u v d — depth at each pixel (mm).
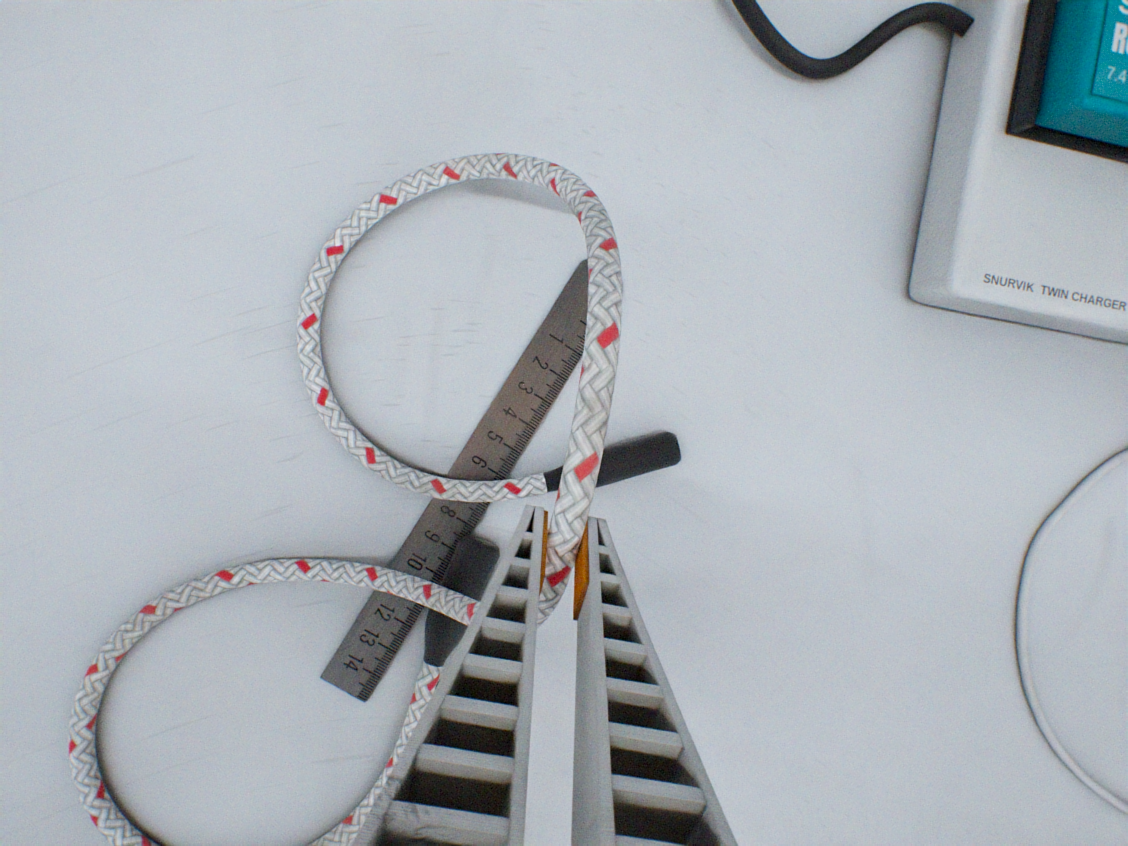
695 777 102
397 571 229
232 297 234
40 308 226
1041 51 228
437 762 96
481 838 89
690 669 265
